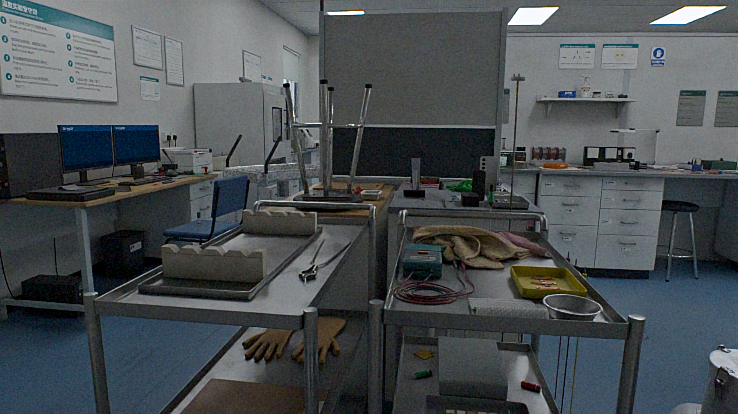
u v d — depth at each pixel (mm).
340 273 1752
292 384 1226
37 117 3020
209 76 5374
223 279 1006
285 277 1046
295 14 7642
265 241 1358
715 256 4137
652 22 7717
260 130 4956
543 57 4065
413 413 1089
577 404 1967
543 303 849
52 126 3147
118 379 2126
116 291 898
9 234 2771
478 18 2369
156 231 3753
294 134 1805
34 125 2999
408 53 2448
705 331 2679
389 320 763
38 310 2801
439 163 2548
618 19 7623
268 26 7211
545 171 3507
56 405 1913
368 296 1638
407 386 1204
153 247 3782
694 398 2002
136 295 923
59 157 2919
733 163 3723
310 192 1872
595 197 3520
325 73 2528
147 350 2409
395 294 882
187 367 2247
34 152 2727
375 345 773
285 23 8021
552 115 4136
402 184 2345
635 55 3949
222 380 1234
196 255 1006
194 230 3146
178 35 4682
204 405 1121
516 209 1658
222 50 5677
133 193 2892
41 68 3015
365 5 7038
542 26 8308
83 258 2566
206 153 4334
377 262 1812
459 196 1953
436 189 2170
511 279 984
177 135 4742
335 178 2614
